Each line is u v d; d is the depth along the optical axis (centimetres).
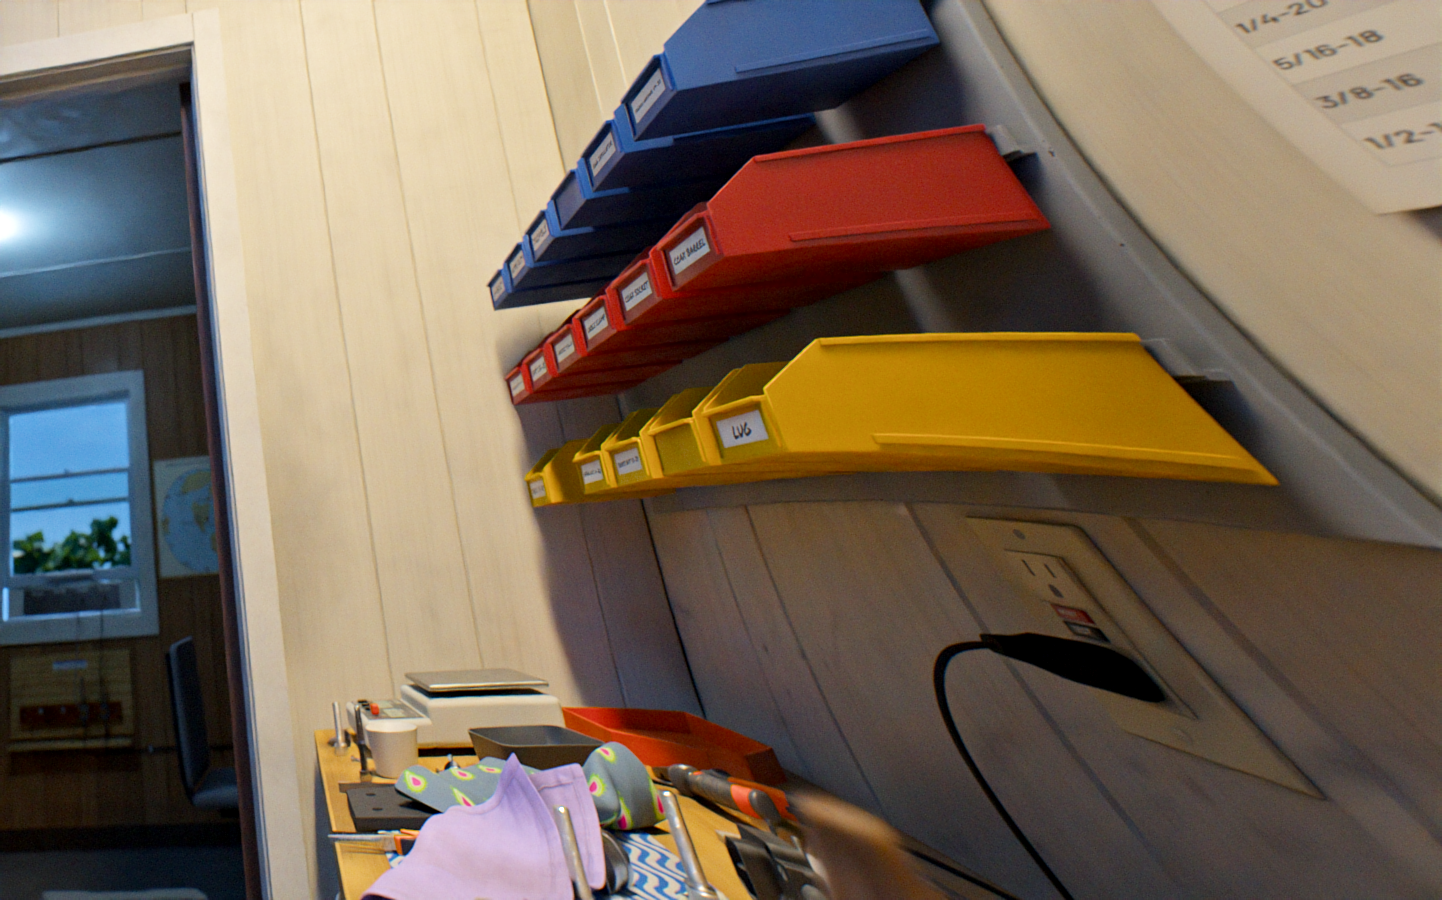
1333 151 66.9
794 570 108.6
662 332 103.0
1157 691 79.4
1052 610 82.9
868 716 104.0
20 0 197.7
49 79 192.9
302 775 142.6
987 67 77.4
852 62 80.3
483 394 153.9
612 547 143.5
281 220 170.2
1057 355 72.1
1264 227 69.5
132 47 186.8
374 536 150.7
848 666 104.4
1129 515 76.4
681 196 107.3
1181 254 72.1
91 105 295.1
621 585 141.8
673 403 94.9
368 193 168.4
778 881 73.9
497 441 151.3
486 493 149.3
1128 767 84.2
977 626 89.5
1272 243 69.4
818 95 85.6
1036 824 92.1
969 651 91.0
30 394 531.2
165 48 186.2
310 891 138.1
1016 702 89.1
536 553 145.3
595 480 112.1
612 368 123.2
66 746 462.9
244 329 164.1
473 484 150.1
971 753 94.6
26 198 362.5
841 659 105.1
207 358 177.7
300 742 144.0
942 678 81.0
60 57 189.7
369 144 171.3
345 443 155.9
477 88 170.3
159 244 424.8
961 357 72.6
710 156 96.6
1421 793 73.4
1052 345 72.3
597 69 143.8
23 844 462.3
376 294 162.5
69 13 194.1
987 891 94.4
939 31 80.2
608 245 122.5
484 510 148.6
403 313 160.5
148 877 408.3
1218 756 78.9
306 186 171.3
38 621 493.4
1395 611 70.8
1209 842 82.3
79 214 382.5
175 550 488.4
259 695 146.0
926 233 75.1
